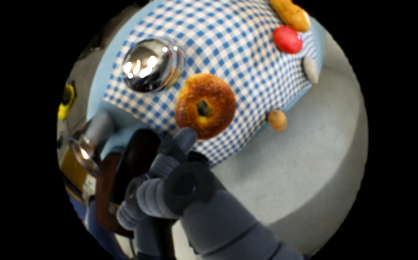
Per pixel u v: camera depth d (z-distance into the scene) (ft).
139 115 0.403
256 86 0.467
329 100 0.496
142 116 0.417
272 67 0.387
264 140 1.022
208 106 0.449
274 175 0.769
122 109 0.350
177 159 0.276
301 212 0.390
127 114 0.379
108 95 0.261
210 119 0.461
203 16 0.168
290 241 0.256
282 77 0.438
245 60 0.351
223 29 0.231
